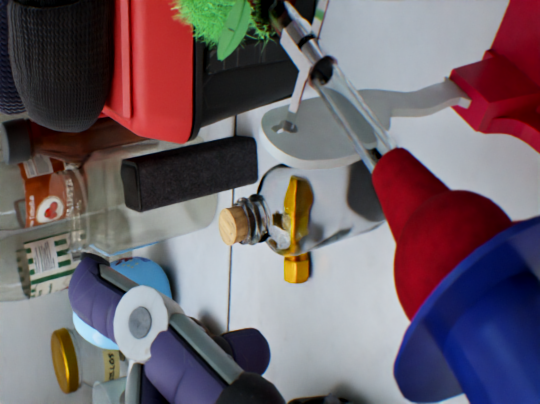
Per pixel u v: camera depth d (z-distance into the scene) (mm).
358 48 326
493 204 120
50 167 611
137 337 162
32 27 304
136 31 305
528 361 102
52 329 747
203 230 520
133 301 165
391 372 338
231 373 149
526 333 104
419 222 125
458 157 276
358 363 363
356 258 352
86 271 176
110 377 693
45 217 617
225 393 146
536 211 241
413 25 289
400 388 125
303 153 188
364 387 361
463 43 263
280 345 438
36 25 302
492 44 246
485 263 106
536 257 109
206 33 215
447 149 281
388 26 303
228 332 202
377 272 338
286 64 348
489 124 225
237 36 182
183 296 574
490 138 258
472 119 225
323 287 384
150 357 159
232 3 203
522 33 232
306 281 391
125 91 317
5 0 359
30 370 751
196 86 317
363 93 215
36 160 612
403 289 128
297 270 388
